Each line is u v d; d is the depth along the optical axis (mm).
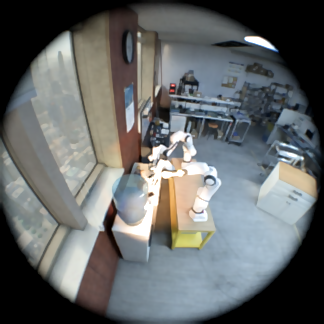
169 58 4858
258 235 2156
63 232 960
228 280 1662
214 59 4708
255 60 4498
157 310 1393
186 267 1789
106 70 983
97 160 1559
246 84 5087
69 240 967
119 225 1228
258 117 5503
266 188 2532
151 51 2841
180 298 1506
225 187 2953
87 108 1185
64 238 950
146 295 1516
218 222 2330
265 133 4636
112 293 1496
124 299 1460
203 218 1638
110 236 1427
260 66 4414
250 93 5222
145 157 2565
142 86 3334
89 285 963
